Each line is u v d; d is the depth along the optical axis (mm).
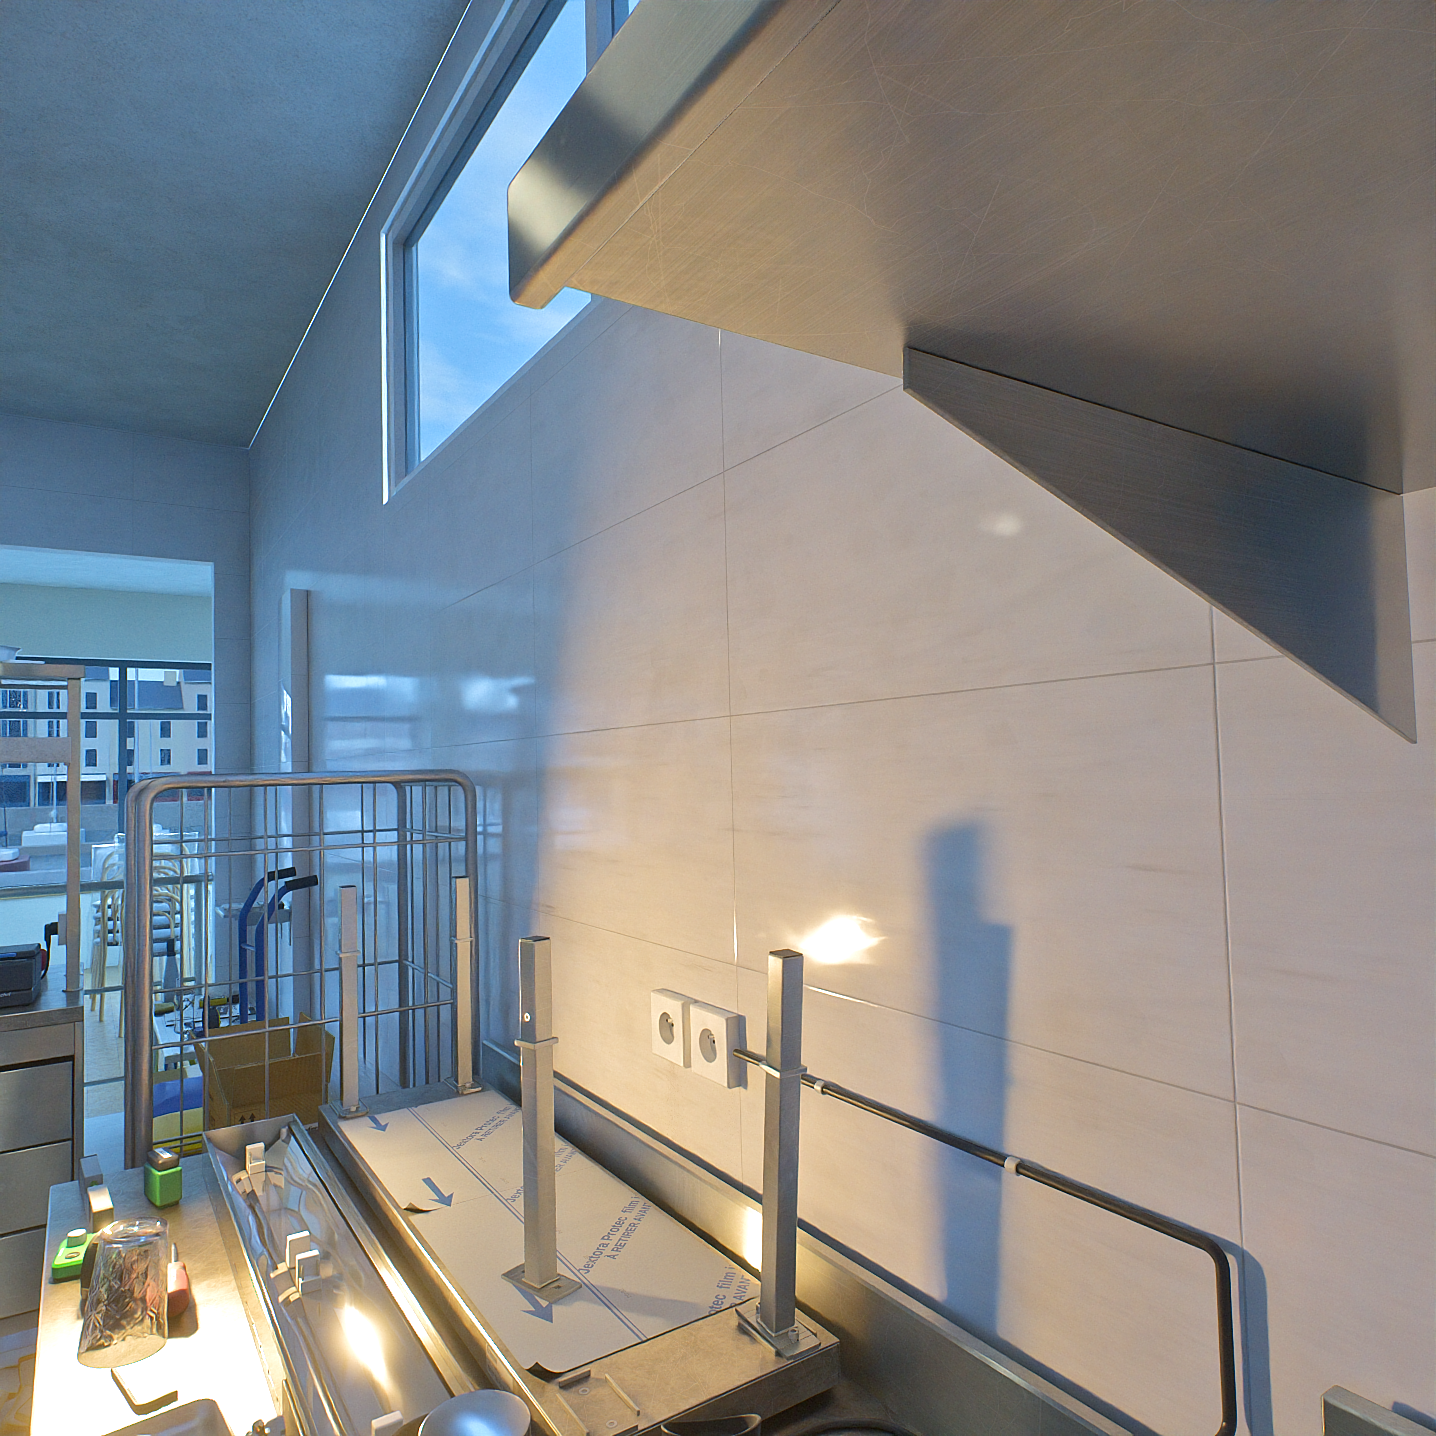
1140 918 717
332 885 3024
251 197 2609
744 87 199
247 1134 1482
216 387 3858
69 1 1942
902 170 244
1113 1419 735
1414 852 570
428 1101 1604
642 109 218
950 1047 874
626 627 1396
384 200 2526
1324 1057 611
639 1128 1359
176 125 2316
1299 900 624
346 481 2880
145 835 1539
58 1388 941
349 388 2852
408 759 2325
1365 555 534
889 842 940
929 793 896
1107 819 741
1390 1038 580
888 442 943
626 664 1396
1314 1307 615
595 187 238
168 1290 1058
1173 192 256
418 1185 1272
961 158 240
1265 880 642
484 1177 1292
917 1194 907
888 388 943
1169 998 698
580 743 1523
